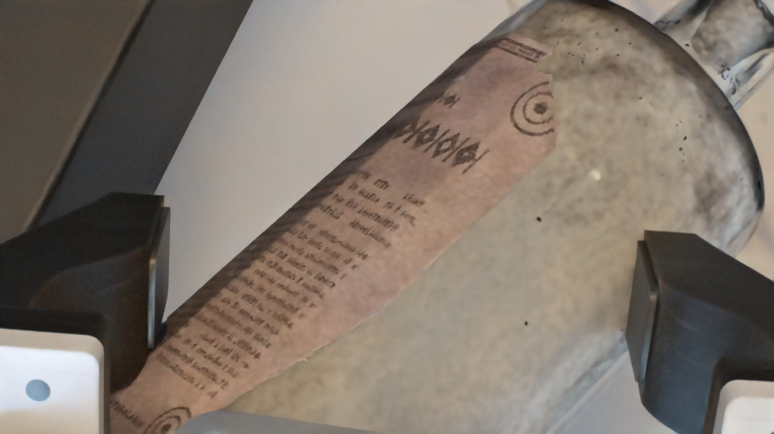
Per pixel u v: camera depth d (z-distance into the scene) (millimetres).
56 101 318
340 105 446
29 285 245
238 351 266
